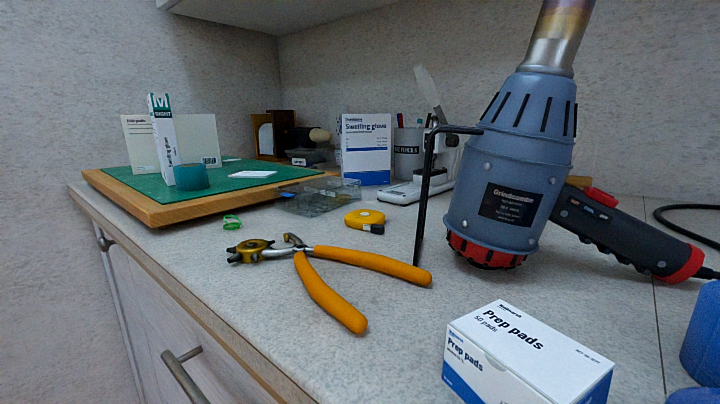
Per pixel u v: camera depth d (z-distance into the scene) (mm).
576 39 236
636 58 522
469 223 276
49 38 692
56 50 703
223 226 423
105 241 579
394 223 435
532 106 241
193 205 426
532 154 241
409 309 244
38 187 718
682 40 486
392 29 805
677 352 198
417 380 179
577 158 605
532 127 240
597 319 230
